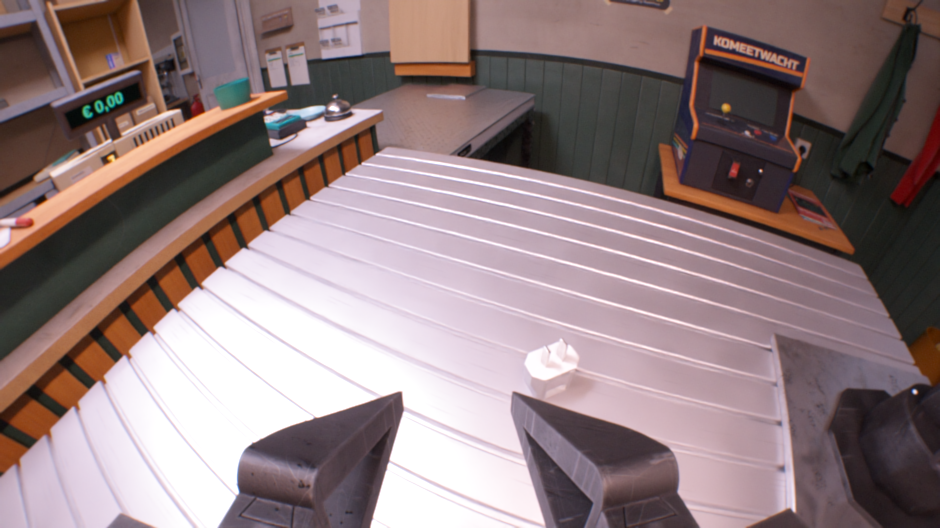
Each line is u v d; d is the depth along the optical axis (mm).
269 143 703
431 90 1676
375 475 95
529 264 510
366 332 415
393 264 514
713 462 266
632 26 1297
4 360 236
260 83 2315
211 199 573
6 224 244
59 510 172
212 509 225
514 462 292
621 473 61
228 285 477
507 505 259
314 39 1952
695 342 387
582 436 81
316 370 369
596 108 1624
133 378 324
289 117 833
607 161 1771
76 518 175
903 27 633
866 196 1130
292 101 2360
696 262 508
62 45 779
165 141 452
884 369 286
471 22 1579
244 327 413
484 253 531
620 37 1354
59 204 297
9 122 785
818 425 256
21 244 227
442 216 611
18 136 841
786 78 885
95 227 368
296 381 355
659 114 1500
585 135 1737
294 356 382
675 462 62
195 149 528
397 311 452
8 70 713
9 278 243
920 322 878
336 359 382
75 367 327
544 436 95
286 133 817
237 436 292
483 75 1748
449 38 1592
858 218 1210
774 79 924
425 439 311
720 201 1126
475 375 369
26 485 177
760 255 520
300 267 510
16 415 231
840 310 399
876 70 821
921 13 590
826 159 1172
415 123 1231
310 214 631
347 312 440
